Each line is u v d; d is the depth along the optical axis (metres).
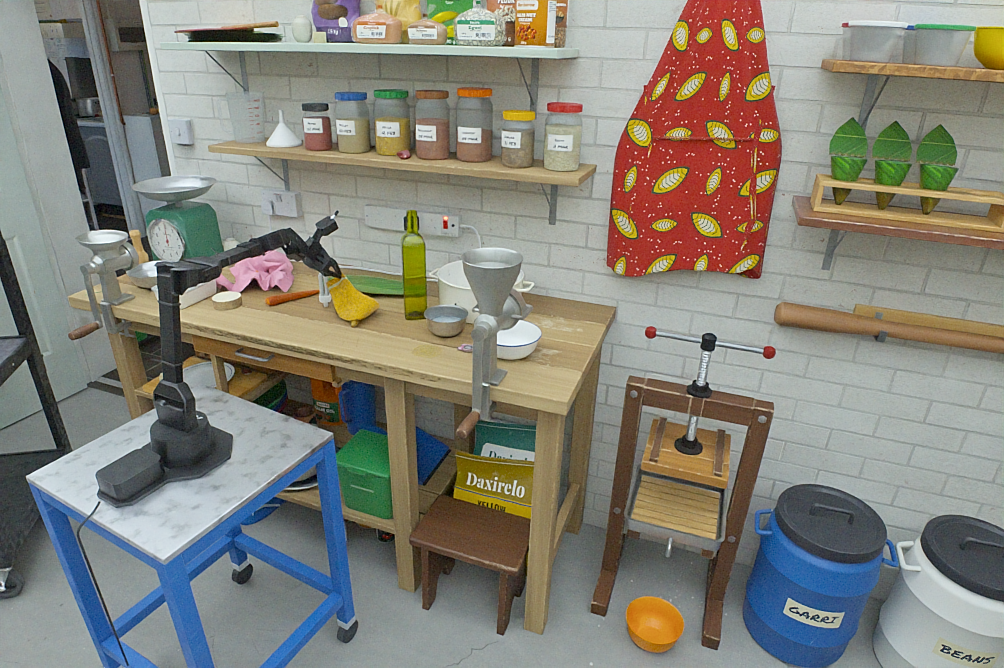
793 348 1.767
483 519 1.898
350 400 2.271
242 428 1.529
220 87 2.096
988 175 1.433
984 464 1.702
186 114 2.192
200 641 1.271
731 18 1.423
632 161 1.657
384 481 1.857
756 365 1.826
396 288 2.000
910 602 1.642
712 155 1.574
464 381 1.482
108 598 1.936
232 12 1.965
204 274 1.322
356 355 1.584
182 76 2.133
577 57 1.658
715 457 1.703
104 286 1.815
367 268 2.149
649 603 1.898
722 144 1.561
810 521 1.688
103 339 3.172
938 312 1.592
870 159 1.510
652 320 1.886
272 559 1.839
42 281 2.771
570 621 1.909
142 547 1.167
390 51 1.608
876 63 1.235
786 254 1.672
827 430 1.828
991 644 1.516
